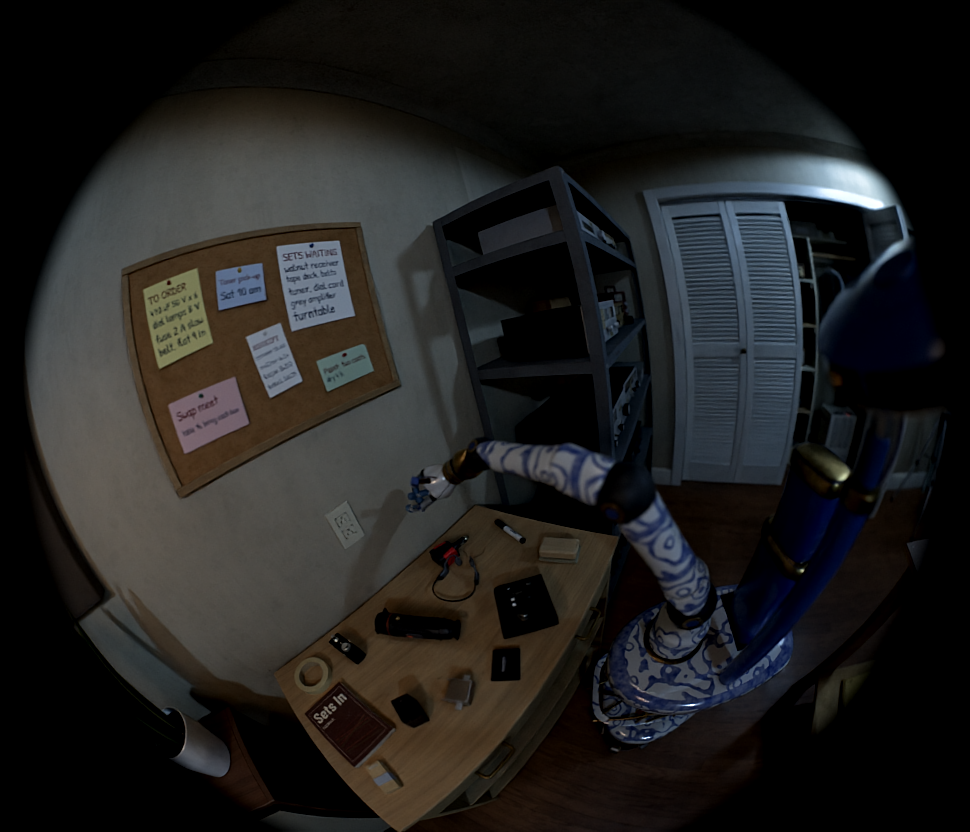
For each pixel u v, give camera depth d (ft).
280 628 1.485
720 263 3.896
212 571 1.166
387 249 2.315
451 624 1.685
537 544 2.477
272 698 1.175
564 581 1.994
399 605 2.056
